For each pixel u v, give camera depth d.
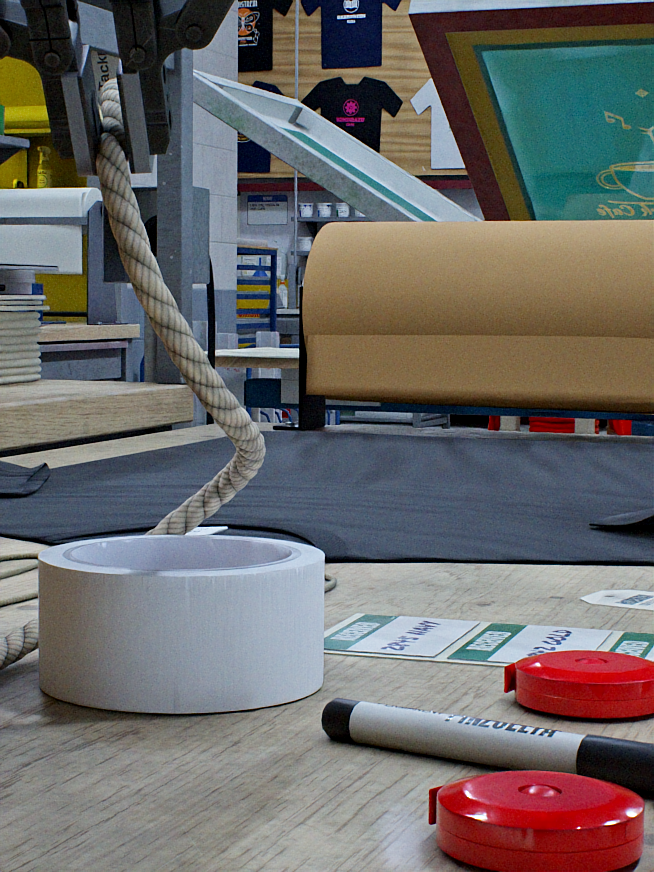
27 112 7.938
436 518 1.057
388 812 0.471
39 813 0.467
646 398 1.616
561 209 2.395
